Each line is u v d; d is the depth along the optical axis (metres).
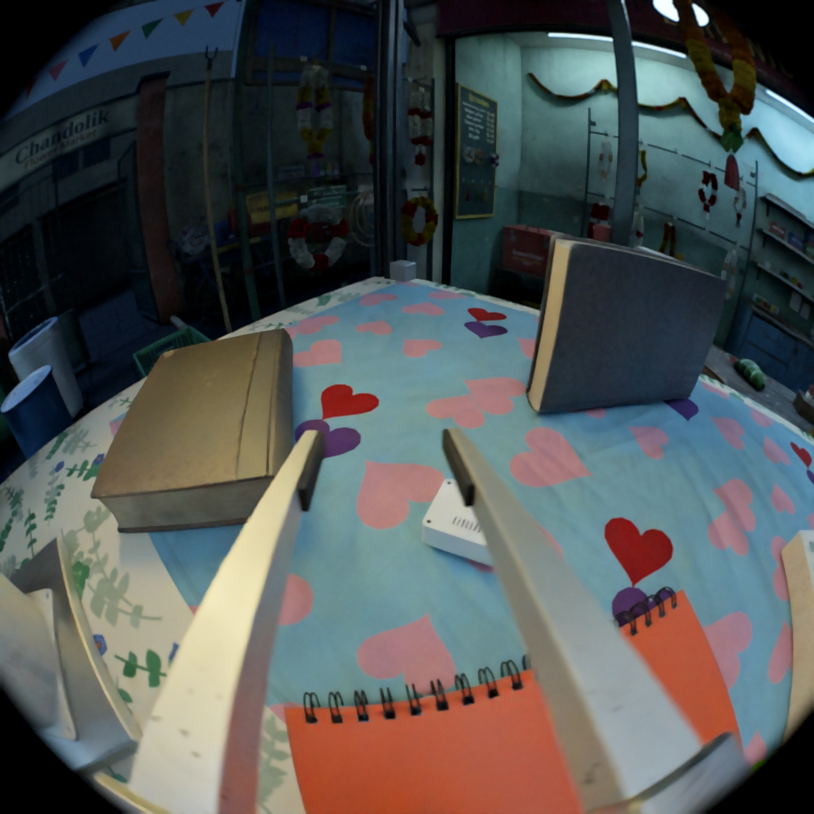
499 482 0.076
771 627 0.099
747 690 0.069
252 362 0.310
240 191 1.251
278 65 0.975
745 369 0.772
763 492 0.211
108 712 0.061
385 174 0.550
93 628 0.116
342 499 0.242
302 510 0.075
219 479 0.191
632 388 0.310
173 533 0.201
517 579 0.050
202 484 0.187
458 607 0.176
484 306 0.555
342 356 0.412
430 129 1.493
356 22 1.052
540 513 0.230
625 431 0.301
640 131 1.696
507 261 2.763
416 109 1.337
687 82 1.042
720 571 0.162
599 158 2.100
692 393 0.359
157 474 0.189
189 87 1.754
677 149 1.567
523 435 0.299
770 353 1.493
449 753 0.094
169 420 0.236
